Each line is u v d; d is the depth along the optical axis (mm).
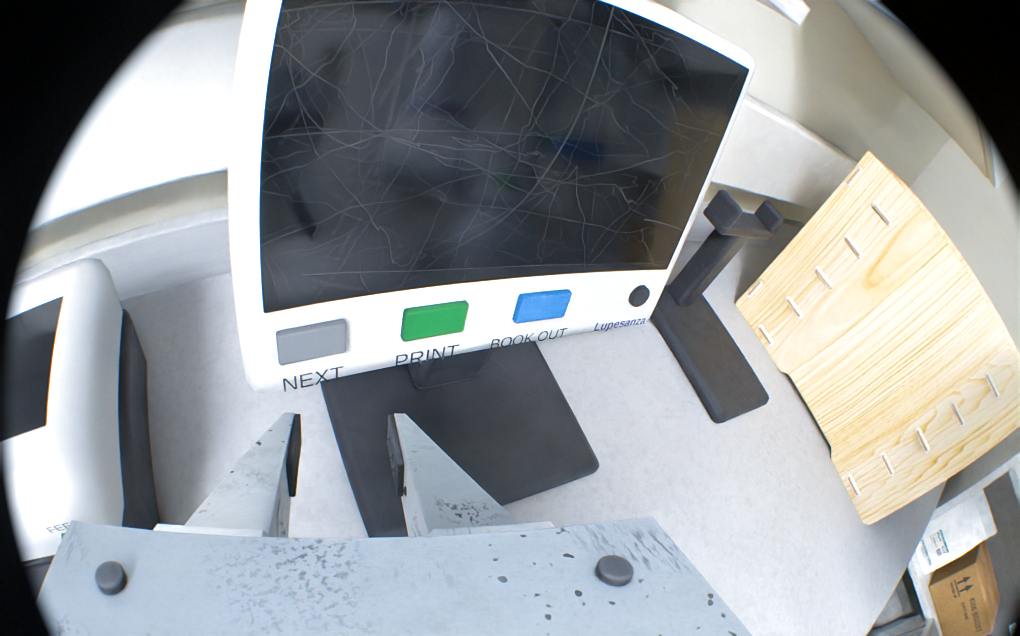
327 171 157
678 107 212
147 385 260
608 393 410
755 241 689
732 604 347
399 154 168
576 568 75
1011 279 593
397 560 69
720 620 67
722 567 362
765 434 466
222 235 295
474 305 251
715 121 230
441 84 153
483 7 133
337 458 297
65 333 138
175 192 250
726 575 359
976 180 598
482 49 148
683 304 487
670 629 64
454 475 128
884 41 274
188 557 57
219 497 96
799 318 495
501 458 323
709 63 195
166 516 229
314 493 279
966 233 676
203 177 257
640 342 460
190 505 240
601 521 345
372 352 237
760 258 686
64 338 136
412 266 211
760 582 368
